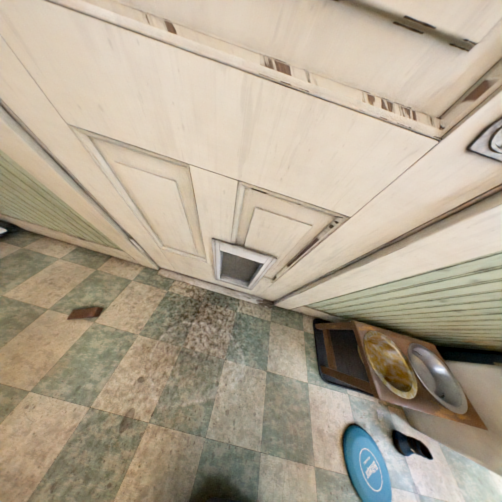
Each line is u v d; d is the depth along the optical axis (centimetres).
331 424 50.4
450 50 9.9
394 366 47.6
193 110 15.5
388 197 18.0
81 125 20.0
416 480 46.3
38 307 53.0
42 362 44.5
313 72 12.3
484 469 51.9
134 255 61.2
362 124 13.2
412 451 47.5
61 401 40.5
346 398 56.3
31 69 15.9
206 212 28.9
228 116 15.2
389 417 55.5
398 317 49.1
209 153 18.9
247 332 63.9
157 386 46.7
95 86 15.8
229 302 71.2
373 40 10.3
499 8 8.3
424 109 12.5
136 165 24.6
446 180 15.2
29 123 21.7
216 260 46.5
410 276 28.9
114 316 56.5
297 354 62.7
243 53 12.0
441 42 9.7
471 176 14.4
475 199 16.0
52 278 60.2
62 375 43.7
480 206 15.7
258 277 50.0
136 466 36.7
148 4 11.5
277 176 19.2
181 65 12.9
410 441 48.4
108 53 13.4
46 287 57.6
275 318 71.2
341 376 50.5
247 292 73.1
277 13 10.4
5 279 56.3
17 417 37.3
